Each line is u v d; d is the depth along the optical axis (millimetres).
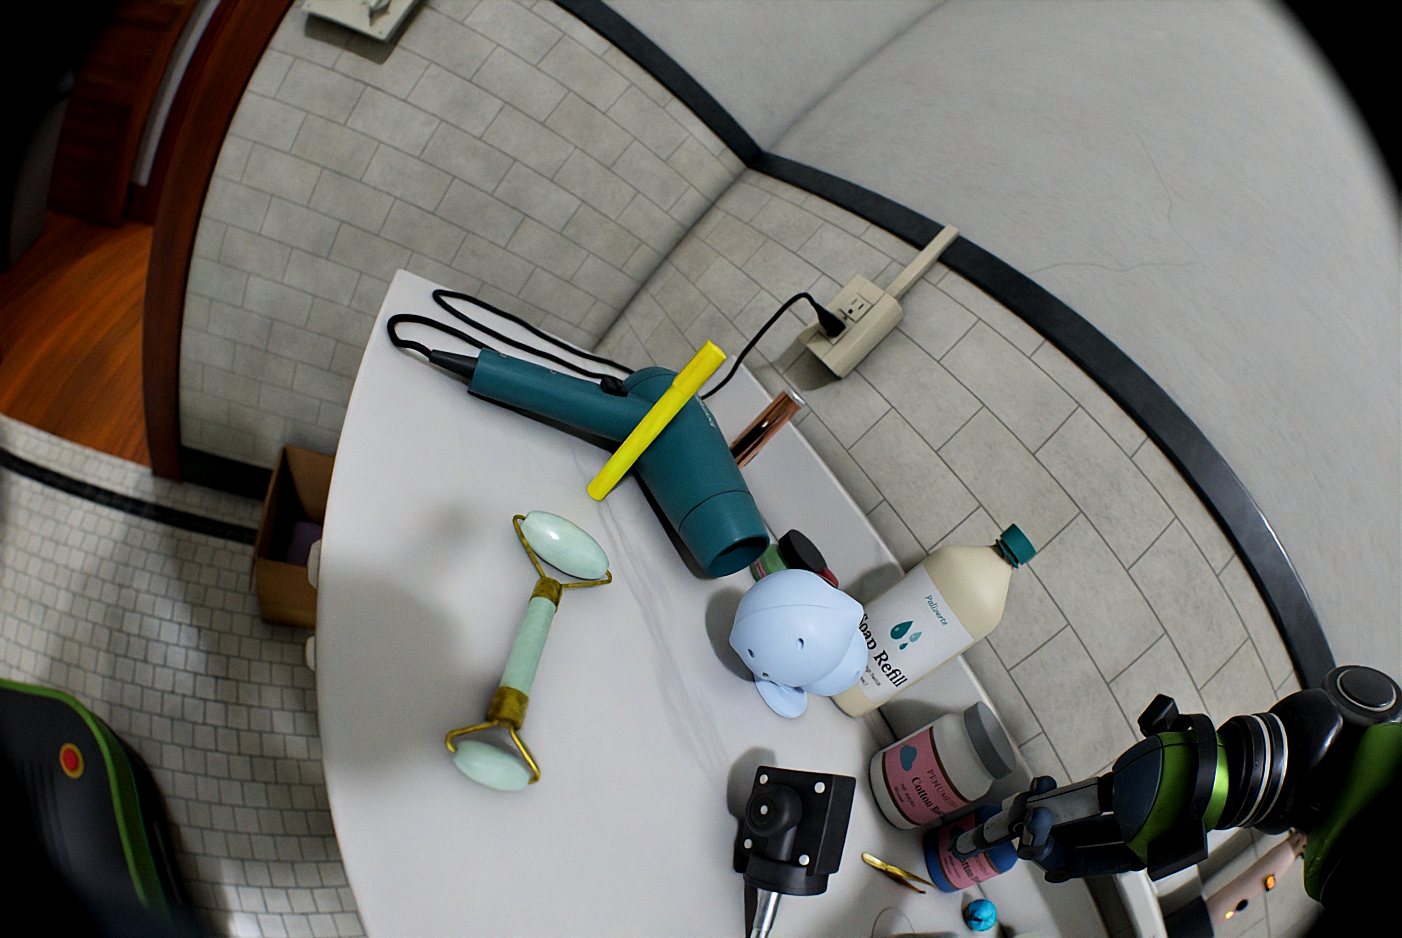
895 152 518
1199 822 53
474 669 162
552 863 118
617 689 209
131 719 207
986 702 309
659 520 359
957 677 334
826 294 553
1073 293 335
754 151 698
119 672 227
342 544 151
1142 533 258
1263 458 166
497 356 288
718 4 443
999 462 371
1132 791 92
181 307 354
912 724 349
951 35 450
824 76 606
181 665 370
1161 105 199
